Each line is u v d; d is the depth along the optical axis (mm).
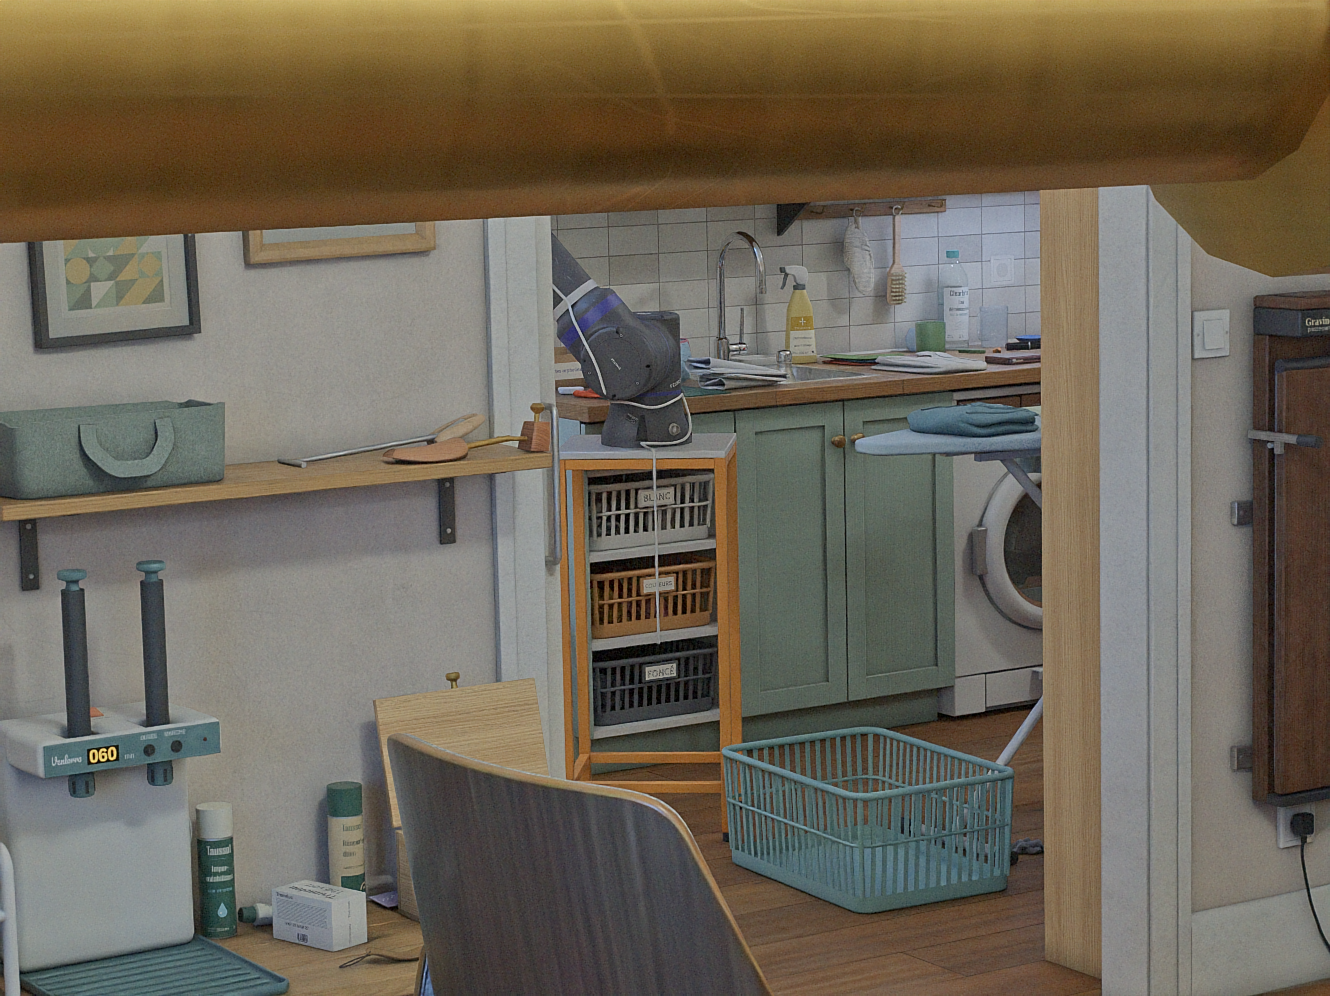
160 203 167
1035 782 7538
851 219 8616
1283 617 5645
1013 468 6868
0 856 4140
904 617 8089
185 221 170
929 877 6466
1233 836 5760
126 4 161
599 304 6813
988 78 190
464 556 4859
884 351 8713
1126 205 5541
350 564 4757
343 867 4710
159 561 4385
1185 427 5579
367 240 4696
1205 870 5732
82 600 4321
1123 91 196
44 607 4507
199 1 163
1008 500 8192
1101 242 5606
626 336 6786
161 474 4386
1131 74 196
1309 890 5834
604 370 6806
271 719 4714
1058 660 5944
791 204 8424
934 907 6450
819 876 6523
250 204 170
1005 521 8193
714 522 7863
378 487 4769
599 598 7777
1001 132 193
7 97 158
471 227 4808
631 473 8172
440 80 171
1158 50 196
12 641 4487
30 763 4302
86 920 4462
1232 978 5772
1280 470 5614
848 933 6273
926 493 8086
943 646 8154
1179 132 201
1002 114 192
